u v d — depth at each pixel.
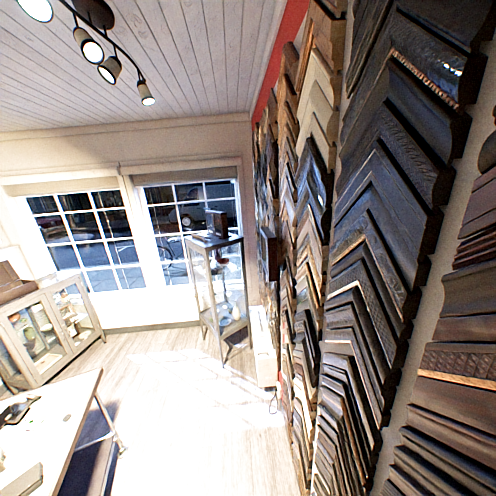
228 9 0.809
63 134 1.972
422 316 0.275
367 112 0.322
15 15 0.755
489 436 0.192
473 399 0.203
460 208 0.217
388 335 0.316
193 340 2.574
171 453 1.484
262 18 0.870
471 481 0.216
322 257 0.544
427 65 0.217
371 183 0.325
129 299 2.616
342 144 0.399
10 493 0.744
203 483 1.320
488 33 0.178
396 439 0.347
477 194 0.183
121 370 2.224
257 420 1.645
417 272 0.257
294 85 0.624
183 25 0.869
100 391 2.005
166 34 0.911
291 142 0.702
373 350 0.343
